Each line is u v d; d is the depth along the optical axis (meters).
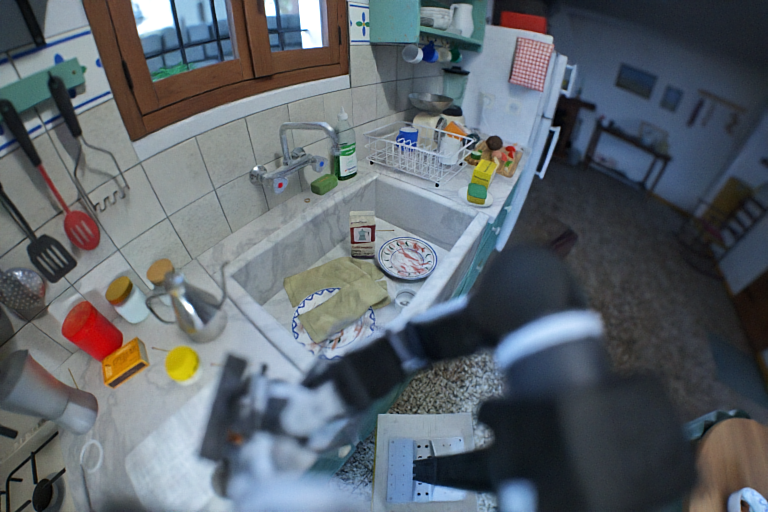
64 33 0.186
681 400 0.850
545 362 0.155
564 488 0.083
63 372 0.369
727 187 1.752
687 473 0.055
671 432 0.073
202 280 0.593
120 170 0.374
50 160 0.266
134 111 0.372
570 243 1.648
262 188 0.737
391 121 1.083
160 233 0.536
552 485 0.092
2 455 0.206
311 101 0.716
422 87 1.142
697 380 0.894
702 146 1.849
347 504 0.089
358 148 1.001
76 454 0.254
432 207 0.845
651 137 2.381
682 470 0.057
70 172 0.308
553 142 1.214
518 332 0.191
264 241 0.692
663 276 1.628
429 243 0.941
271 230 0.726
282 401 0.224
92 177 0.351
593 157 3.268
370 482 0.918
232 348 0.464
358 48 0.732
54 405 0.237
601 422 0.092
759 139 1.162
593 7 1.840
